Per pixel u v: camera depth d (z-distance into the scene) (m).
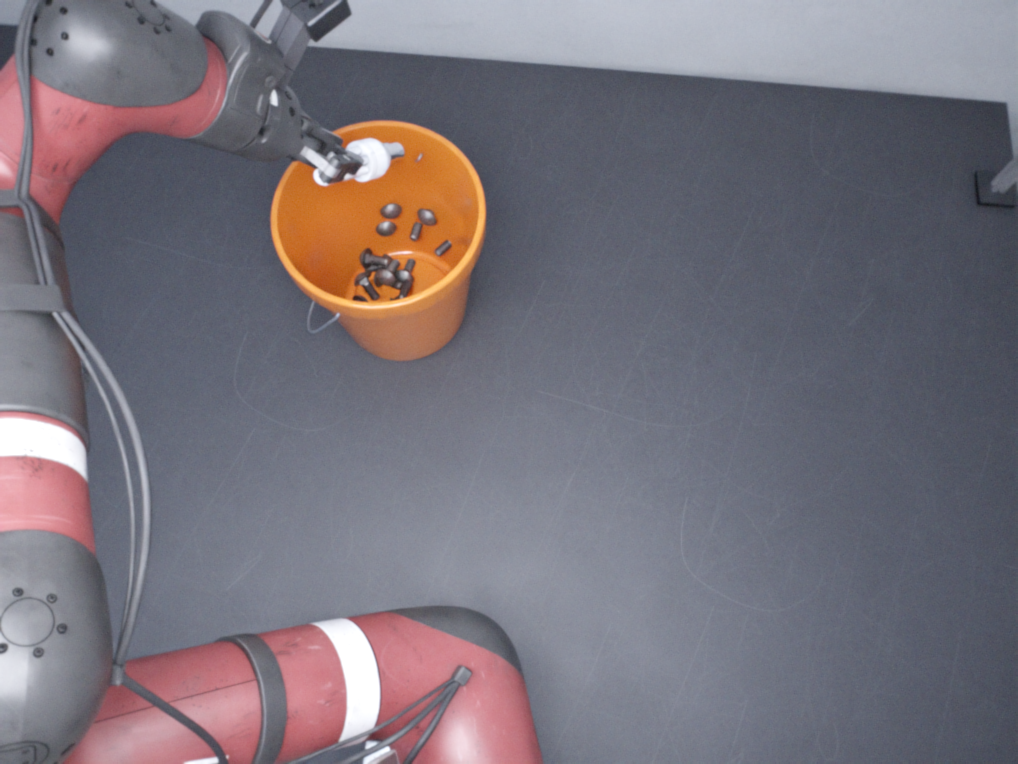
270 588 1.157
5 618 0.418
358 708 0.687
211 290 1.299
